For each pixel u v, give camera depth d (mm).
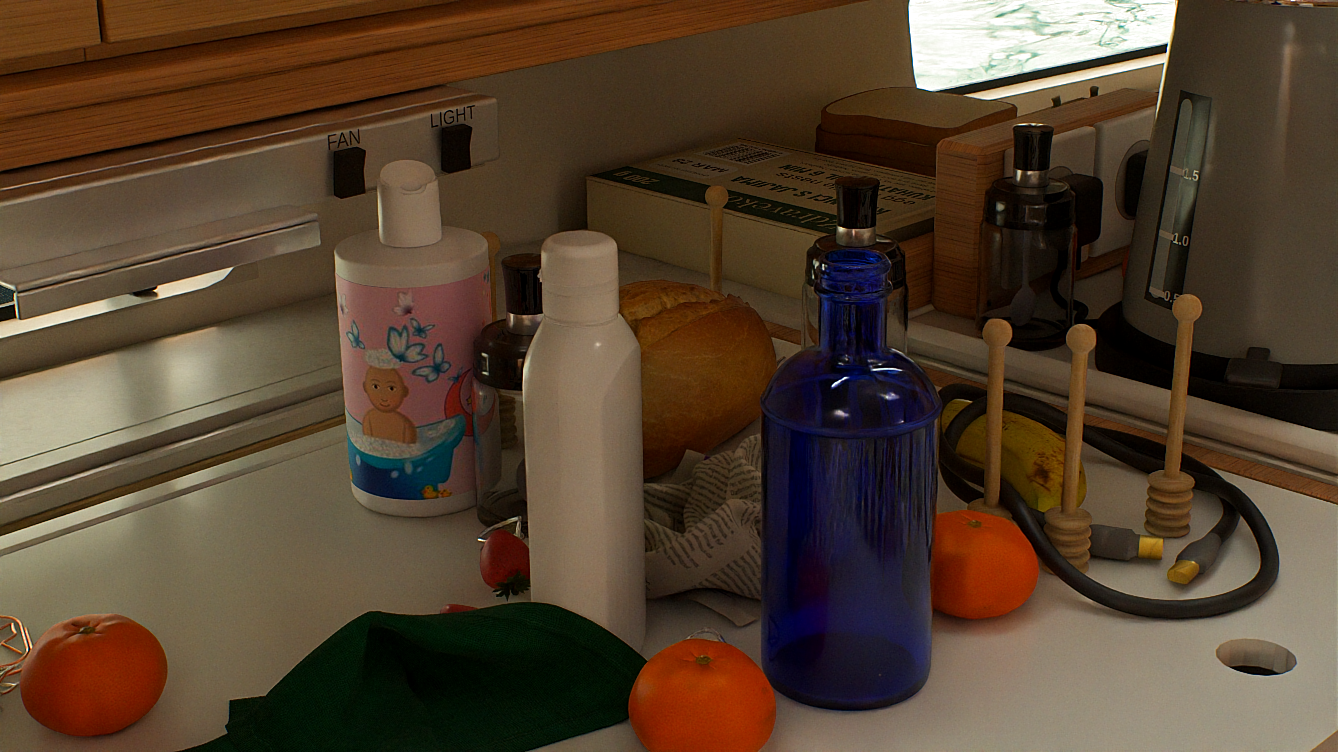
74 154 881
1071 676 767
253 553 881
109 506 930
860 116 1364
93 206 850
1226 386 1000
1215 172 994
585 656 750
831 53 1503
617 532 744
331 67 968
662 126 1396
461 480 913
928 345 1101
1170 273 1022
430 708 747
